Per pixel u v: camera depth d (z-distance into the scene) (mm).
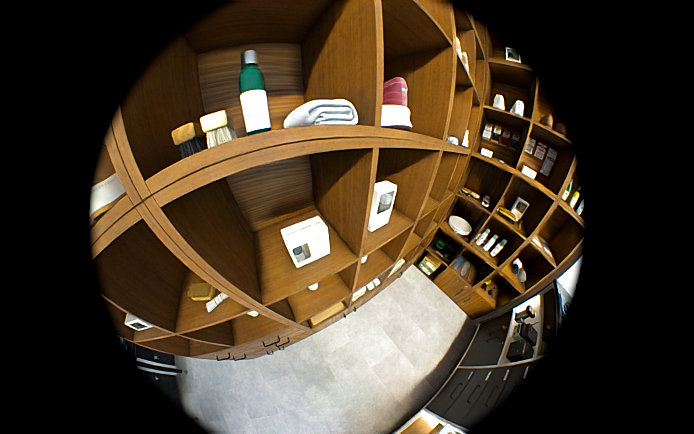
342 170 309
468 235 875
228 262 214
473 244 788
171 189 77
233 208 353
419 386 478
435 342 750
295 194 528
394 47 192
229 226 283
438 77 198
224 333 357
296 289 325
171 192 78
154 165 63
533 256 388
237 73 178
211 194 221
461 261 1043
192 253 123
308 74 245
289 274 361
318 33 130
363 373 657
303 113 139
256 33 100
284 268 377
